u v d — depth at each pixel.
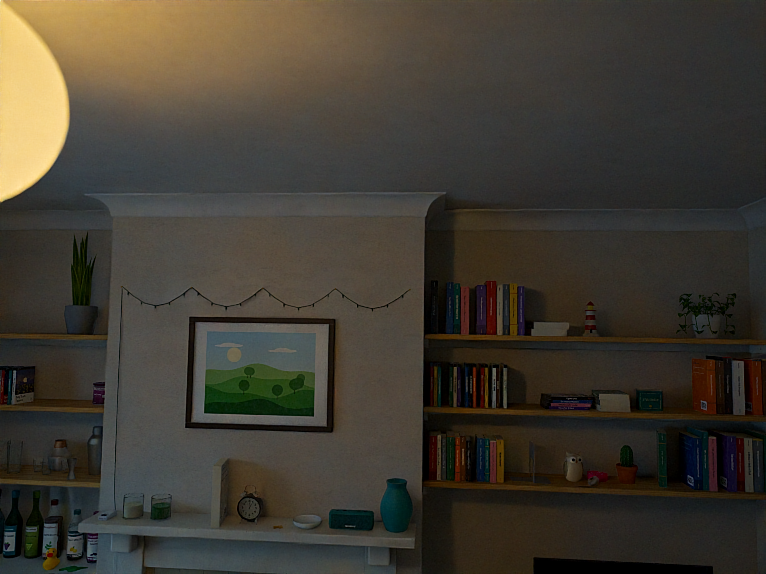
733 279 2.770
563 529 2.754
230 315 2.607
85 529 2.399
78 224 3.059
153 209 2.659
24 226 3.086
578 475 2.623
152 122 1.684
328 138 1.801
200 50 1.240
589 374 2.795
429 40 1.181
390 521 2.339
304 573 2.459
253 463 2.550
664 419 2.732
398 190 2.459
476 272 2.876
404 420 2.508
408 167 2.108
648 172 2.122
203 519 2.475
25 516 2.981
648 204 2.648
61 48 1.241
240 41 1.198
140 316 2.642
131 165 2.141
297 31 1.154
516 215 2.839
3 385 2.778
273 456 2.545
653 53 1.221
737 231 2.784
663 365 2.769
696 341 2.535
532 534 2.764
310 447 2.534
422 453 2.582
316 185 2.396
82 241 2.915
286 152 1.951
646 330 2.787
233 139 1.825
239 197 2.583
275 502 2.530
